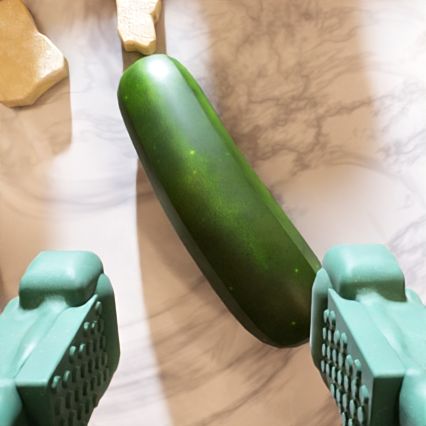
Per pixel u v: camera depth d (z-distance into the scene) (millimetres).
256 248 189
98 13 248
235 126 244
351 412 85
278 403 230
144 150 203
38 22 246
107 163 240
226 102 245
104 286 104
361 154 244
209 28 248
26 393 75
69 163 239
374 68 249
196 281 235
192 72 246
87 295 99
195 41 248
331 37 250
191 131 197
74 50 245
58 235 236
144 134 202
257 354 232
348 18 251
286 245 193
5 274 233
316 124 245
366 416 79
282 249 191
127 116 209
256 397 230
